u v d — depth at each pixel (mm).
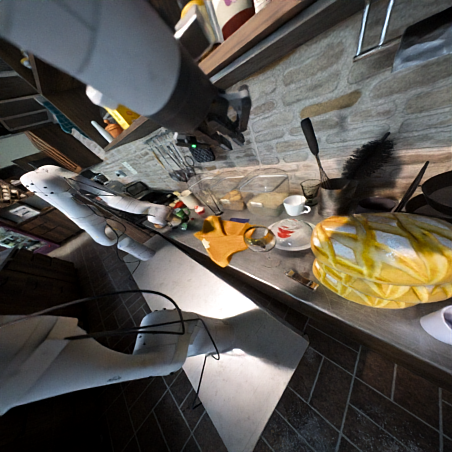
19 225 3382
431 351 272
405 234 225
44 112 1423
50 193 401
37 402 804
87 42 80
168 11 339
